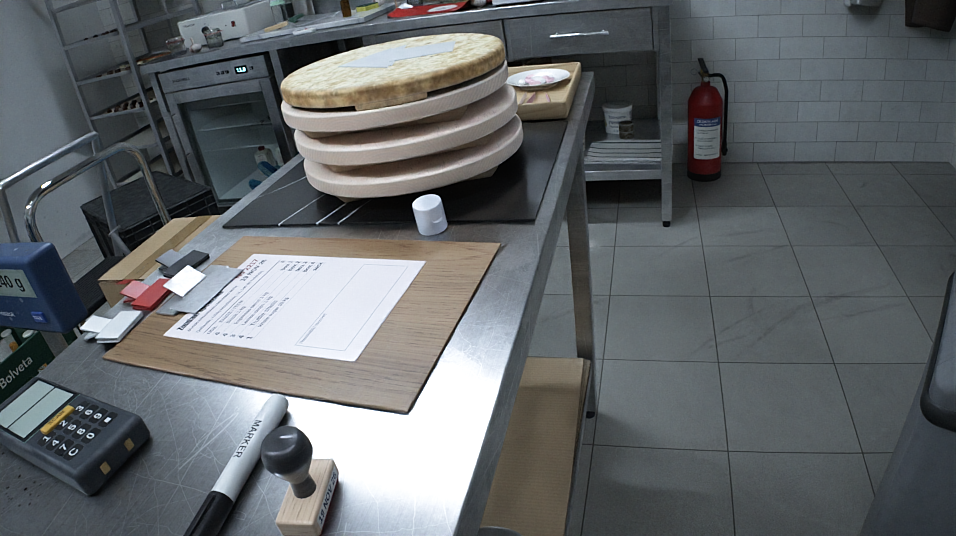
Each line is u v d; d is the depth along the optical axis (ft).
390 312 1.654
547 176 2.308
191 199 7.360
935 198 7.214
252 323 1.703
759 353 5.339
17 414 1.348
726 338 5.604
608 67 8.854
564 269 7.138
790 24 7.817
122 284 3.978
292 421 1.338
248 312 1.760
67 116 9.944
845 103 8.153
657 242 7.351
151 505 1.156
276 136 8.337
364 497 1.122
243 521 1.101
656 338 5.783
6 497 1.201
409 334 1.552
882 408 4.466
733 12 7.958
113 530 1.103
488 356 1.443
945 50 7.306
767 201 7.841
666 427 4.784
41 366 4.359
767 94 8.424
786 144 8.728
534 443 3.871
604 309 6.330
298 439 1.011
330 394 1.389
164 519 1.121
